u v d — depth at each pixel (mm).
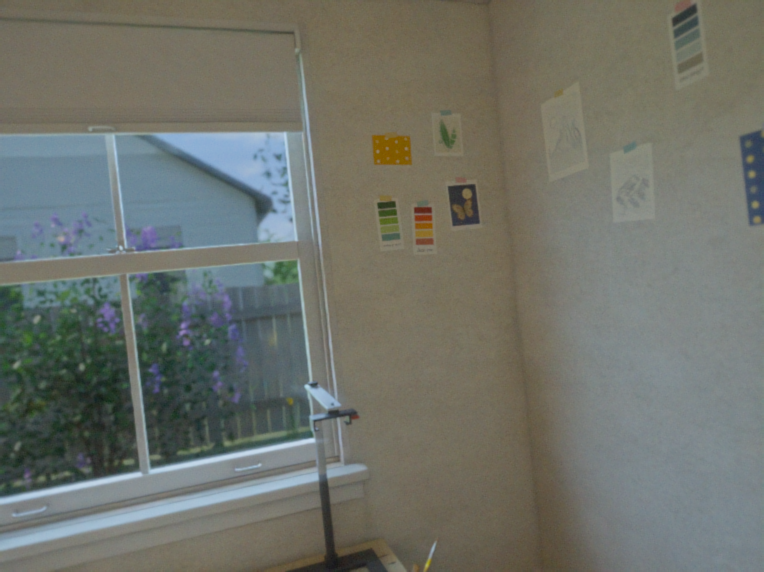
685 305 1026
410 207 1478
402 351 1465
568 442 1415
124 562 1241
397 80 1470
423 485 1481
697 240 987
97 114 1226
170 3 1286
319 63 1401
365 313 1433
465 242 1530
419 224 1485
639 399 1162
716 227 948
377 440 1440
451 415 1510
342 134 1418
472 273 1536
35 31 1186
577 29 1225
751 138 873
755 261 888
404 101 1475
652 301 1101
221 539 1310
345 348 1414
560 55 1288
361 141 1435
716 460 997
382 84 1456
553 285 1406
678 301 1041
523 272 1531
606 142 1176
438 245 1503
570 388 1383
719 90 917
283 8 1372
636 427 1179
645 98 1065
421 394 1482
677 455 1081
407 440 1467
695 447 1038
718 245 948
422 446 1481
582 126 1241
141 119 1257
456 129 1524
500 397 1561
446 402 1506
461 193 1527
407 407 1468
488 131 1558
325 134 1404
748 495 944
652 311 1104
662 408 1105
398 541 1456
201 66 1297
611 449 1262
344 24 1423
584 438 1351
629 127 1111
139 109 1253
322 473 1269
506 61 1502
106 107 1230
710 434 1004
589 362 1304
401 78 1473
